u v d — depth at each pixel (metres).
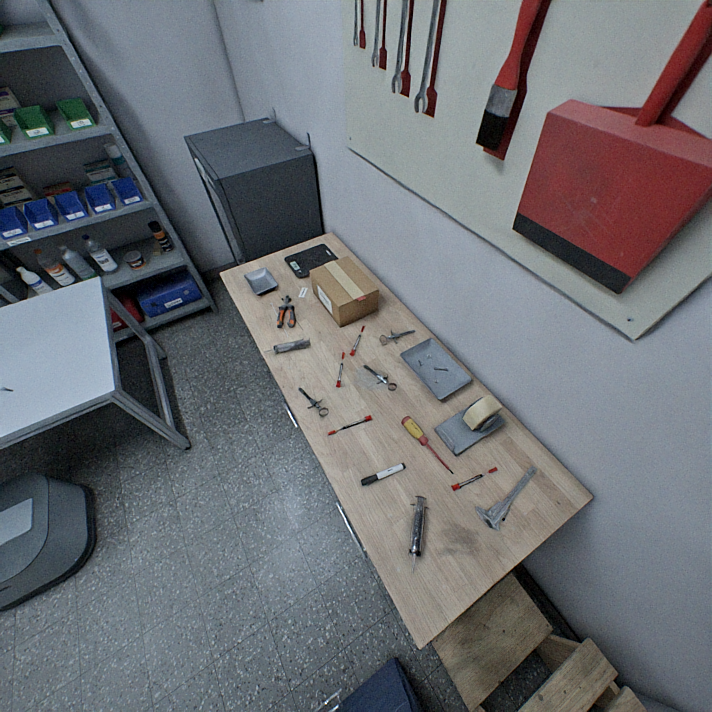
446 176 0.775
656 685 0.962
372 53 0.808
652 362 0.574
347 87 0.956
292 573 1.478
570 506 0.824
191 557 1.527
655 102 0.396
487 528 0.799
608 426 0.711
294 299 1.310
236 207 1.350
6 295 1.701
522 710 0.884
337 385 1.043
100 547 1.562
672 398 0.571
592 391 0.707
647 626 0.884
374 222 1.202
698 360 0.513
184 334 2.375
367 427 0.968
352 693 1.174
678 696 0.900
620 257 0.502
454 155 0.727
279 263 1.453
